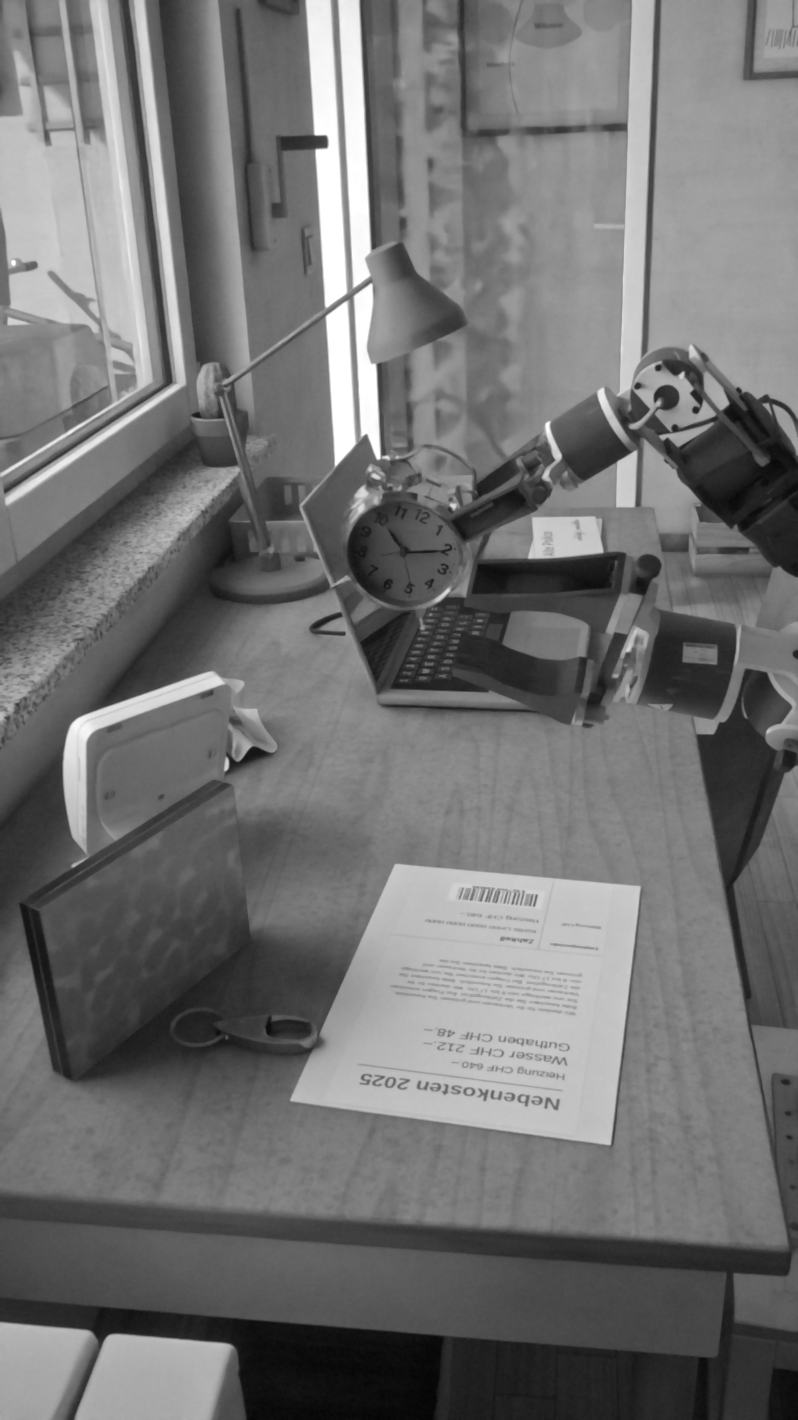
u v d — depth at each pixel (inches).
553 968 37.27
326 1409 54.92
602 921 39.33
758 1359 38.67
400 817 45.85
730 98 141.13
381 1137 31.40
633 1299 30.69
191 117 76.80
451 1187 29.83
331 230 136.58
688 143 143.63
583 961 37.51
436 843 44.10
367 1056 34.08
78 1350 22.87
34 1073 34.06
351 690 56.32
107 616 54.39
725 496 39.66
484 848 43.67
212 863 36.90
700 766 48.51
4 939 39.85
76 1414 21.97
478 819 45.49
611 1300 30.80
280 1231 29.56
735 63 139.59
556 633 59.80
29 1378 22.38
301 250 97.65
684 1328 30.89
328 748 51.17
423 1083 33.03
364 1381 54.05
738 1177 29.73
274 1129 31.80
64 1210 30.20
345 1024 35.34
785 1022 78.79
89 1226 32.04
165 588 66.41
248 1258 31.79
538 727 52.14
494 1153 30.76
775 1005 80.32
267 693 56.40
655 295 151.11
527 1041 34.37
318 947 38.79
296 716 54.07
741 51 139.01
